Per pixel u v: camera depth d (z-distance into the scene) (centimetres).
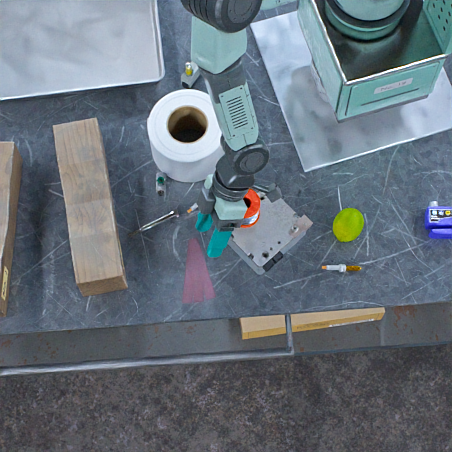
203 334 261.4
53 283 199.7
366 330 261.2
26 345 261.1
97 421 276.3
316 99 211.0
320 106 210.5
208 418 276.2
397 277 199.1
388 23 186.0
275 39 215.9
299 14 204.4
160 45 212.9
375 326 261.5
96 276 190.7
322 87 207.1
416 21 189.6
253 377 279.8
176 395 278.4
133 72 214.6
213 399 277.9
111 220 195.1
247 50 216.1
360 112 200.4
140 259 201.0
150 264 200.7
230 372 280.3
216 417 276.3
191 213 204.1
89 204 197.7
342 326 261.6
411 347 281.9
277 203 199.1
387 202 204.3
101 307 197.9
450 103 210.4
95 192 198.2
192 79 210.7
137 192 205.7
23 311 197.8
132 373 280.6
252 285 199.0
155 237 202.5
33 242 202.5
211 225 203.2
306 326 257.4
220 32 155.8
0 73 215.1
